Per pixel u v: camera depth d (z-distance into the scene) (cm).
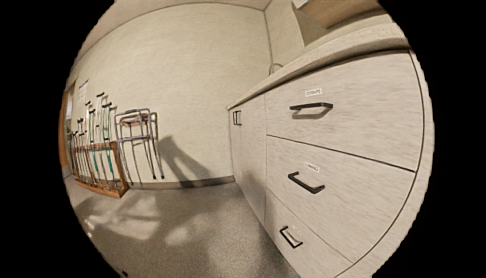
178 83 101.2
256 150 59.5
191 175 117.5
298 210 29.5
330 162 20.1
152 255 26.1
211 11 93.3
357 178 13.6
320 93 21.0
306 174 27.3
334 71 16.2
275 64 85.8
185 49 96.3
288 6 70.1
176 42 90.3
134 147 90.7
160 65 89.8
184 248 42.0
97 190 45.3
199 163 119.3
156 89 93.4
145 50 77.0
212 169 124.8
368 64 8.8
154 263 20.8
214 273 28.4
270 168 46.5
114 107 73.4
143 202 74.7
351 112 14.8
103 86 57.8
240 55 118.3
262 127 50.7
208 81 111.7
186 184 115.8
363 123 12.7
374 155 10.7
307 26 64.0
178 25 84.4
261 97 48.6
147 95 90.4
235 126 99.9
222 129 123.5
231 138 122.2
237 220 73.8
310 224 23.7
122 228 31.5
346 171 16.2
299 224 28.2
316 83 21.5
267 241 52.6
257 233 60.3
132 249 20.4
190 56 100.1
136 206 65.0
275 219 43.2
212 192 112.4
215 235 57.9
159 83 93.5
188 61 100.5
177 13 77.2
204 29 97.8
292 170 33.0
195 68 104.7
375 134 10.5
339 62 14.4
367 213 9.5
